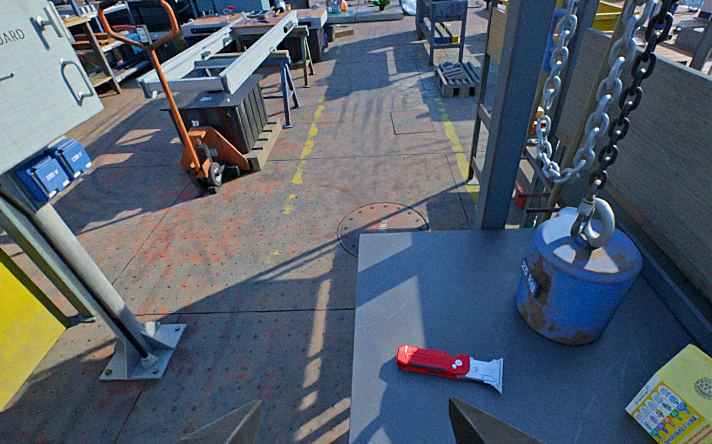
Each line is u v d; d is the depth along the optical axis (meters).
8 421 1.370
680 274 0.731
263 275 1.903
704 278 0.664
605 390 0.552
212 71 5.141
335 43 6.122
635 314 0.655
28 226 1.076
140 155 3.120
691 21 5.982
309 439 1.263
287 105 3.376
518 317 0.664
